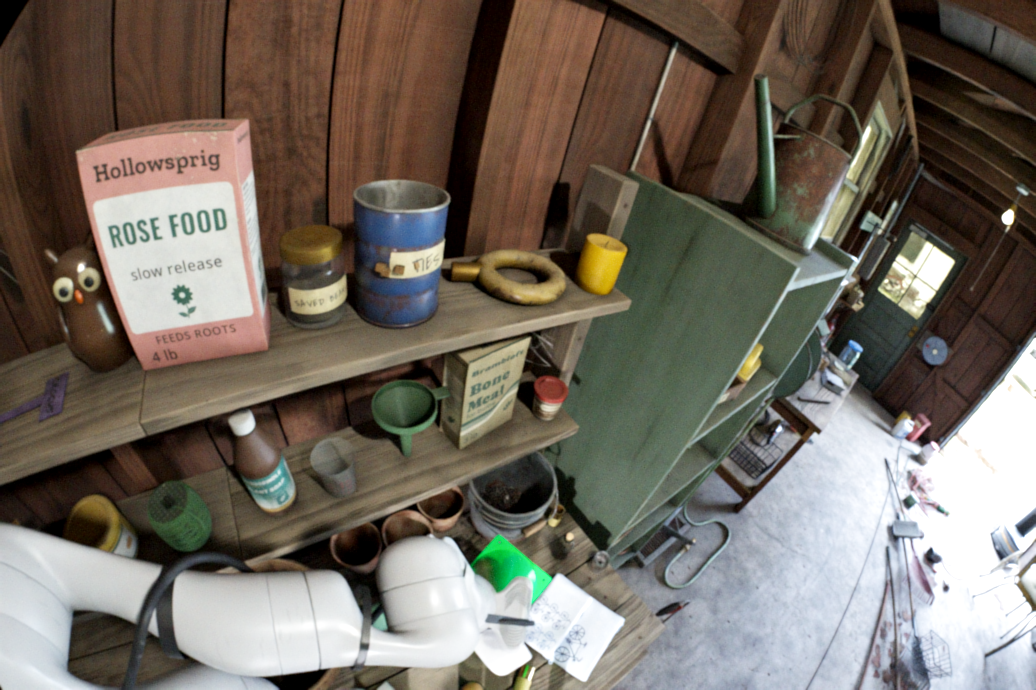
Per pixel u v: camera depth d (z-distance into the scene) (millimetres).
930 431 3534
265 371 312
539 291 505
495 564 598
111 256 183
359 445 614
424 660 217
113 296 200
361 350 372
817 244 882
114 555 124
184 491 364
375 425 656
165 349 260
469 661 665
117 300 204
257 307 299
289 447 562
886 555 2205
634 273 723
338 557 674
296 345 349
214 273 255
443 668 638
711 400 661
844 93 1172
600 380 867
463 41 433
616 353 810
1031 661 1438
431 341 413
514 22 380
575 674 690
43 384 180
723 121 783
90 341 201
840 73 935
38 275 171
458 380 588
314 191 445
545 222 762
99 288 197
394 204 408
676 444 744
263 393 302
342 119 409
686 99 755
